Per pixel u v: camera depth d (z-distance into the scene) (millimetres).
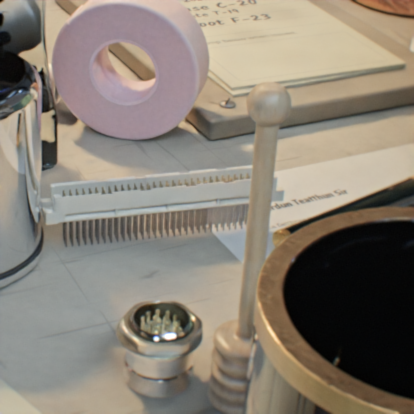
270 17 614
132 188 419
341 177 472
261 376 229
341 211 421
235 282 397
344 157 490
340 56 563
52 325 370
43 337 364
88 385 341
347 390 204
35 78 382
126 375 340
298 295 257
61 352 357
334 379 207
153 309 345
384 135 512
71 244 419
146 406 333
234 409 328
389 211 268
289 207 447
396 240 267
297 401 215
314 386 209
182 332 330
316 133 512
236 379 323
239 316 321
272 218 439
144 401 335
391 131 516
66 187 413
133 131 497
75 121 518
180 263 408
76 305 382
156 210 415
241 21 606
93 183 414
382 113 535
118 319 375
